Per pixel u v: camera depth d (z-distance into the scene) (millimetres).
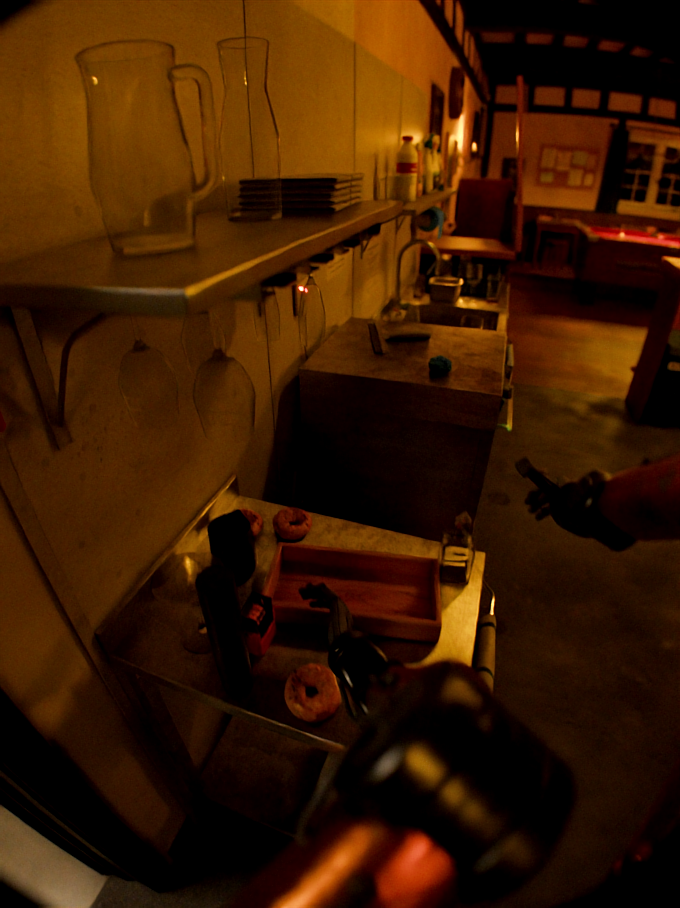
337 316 1614
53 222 527
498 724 209
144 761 938
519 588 1951
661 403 2956
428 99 2467
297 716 655
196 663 744
